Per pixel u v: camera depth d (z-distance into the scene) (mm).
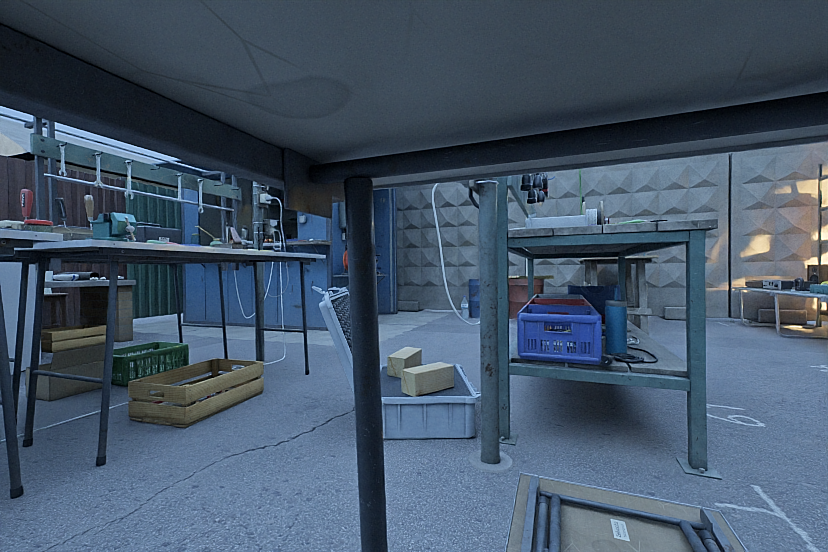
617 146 225
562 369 1338
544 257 2784
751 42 160
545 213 5246
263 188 2709
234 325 4576
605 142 225
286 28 146
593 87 195
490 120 235
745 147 292
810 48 166
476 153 252
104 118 174
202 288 4760
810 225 4278
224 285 4626
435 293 5871
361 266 288
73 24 144
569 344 1350
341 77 182
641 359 1340
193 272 4813
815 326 3992
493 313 1228
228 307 4608
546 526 876
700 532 855
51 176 1567
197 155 219
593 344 1321
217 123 230
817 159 4246
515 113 225
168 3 133
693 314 1194
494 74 181
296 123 237
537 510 975
